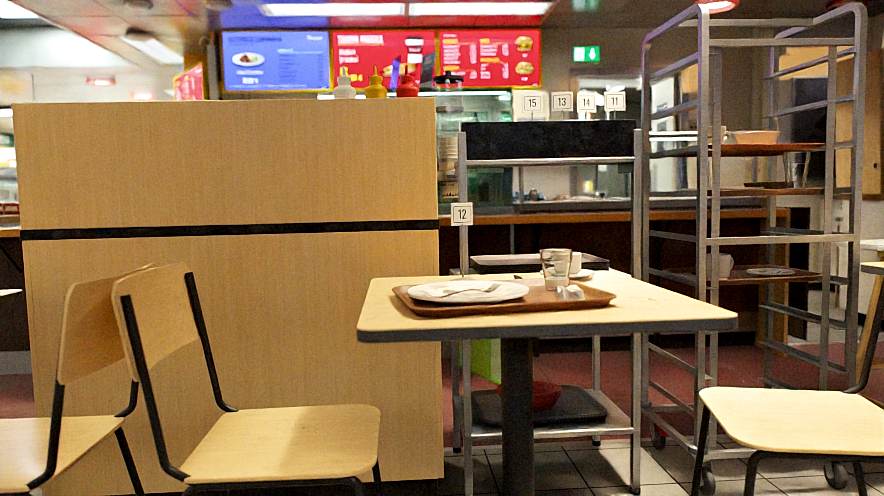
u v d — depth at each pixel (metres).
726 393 1.570
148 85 8.130
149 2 4.781
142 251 1.798
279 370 1.851
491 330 1.089
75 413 1.824
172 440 1.848
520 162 1.873
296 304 1.838
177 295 1.437
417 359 1.874
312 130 1.800
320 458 1.234
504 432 1.453
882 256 2.200
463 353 1.910
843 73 4.275
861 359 2.267
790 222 3.582
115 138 1.768
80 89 8.297
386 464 1.895
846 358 1.954
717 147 1.904
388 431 1.887
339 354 1.858
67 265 1.788
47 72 7.195
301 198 1.814
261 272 1.824
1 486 1.144
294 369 1.853
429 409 1.889
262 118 1.789
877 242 2.417
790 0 5.116
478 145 1.871
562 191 5.959
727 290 3.767
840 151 4.351
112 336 1.255
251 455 1.257
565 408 2.127
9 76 7.366
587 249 3.693
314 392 1.863
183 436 1.849
